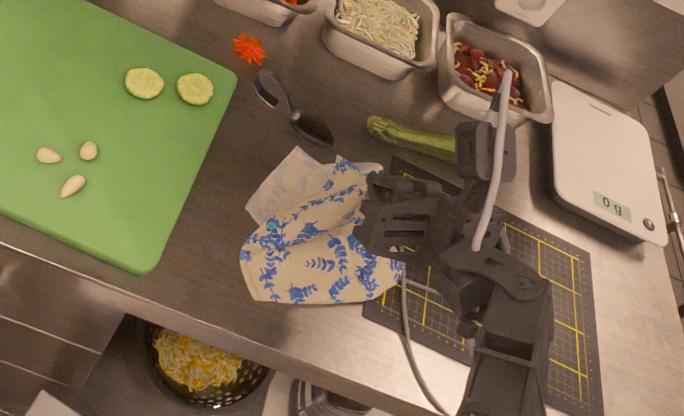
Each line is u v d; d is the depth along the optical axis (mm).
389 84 964
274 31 946
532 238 869
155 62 808
